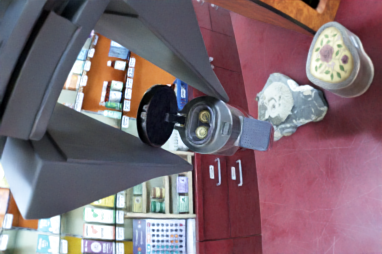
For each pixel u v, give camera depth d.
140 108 0.099
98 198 0.073
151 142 0.114
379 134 0.176
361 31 0.200
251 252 1.358
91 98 1.667
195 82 0.102
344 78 0.192
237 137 0.124
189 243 1.305
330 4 0.223
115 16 0.064
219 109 0.110
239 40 0.451
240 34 0.449
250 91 0.398
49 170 0.054
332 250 0.197
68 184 0.061
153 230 1.380
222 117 0.110
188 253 1.294
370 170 0.179
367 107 0.191
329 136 0.236
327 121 0.242
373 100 0.185
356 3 0.205
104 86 1.580
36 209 0.054
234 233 1.372
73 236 1.244
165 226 1.363
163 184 1.491
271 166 0.323
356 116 0.204
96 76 1.753
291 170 0.285
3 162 0.066
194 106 0.113
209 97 0.113
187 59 0.079
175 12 0.065
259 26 0.390
